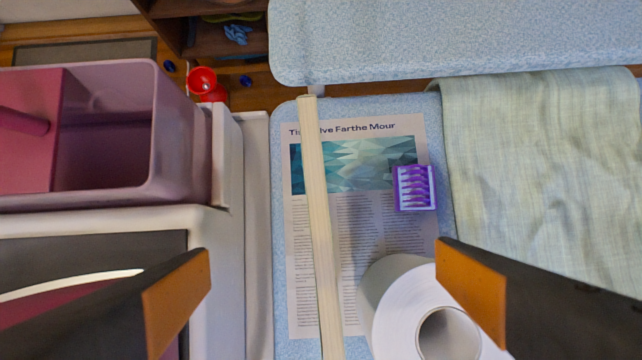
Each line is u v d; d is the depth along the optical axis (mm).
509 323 65
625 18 254
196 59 1265
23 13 1382
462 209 318
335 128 345
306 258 319
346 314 308
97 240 227
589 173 324
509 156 329
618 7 257
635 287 300
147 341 67
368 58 255
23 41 1425
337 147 341
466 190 322
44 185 197
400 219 324
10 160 201
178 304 80
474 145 332
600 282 303
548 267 307
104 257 226
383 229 322
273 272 323
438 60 254
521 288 61
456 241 95
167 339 73
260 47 1177
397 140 340
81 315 53
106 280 205
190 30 1197
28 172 199
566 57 253
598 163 325
